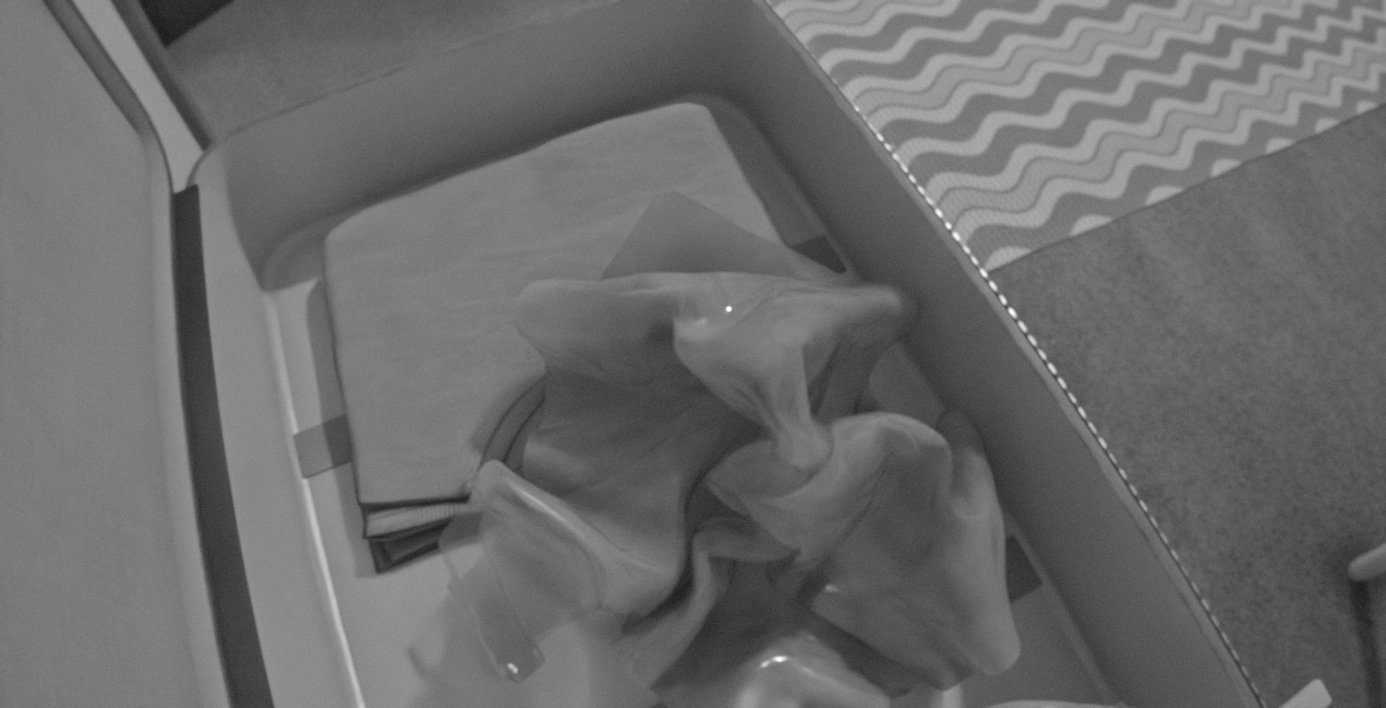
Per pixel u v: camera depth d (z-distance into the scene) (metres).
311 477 0.405
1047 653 0.356
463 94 0.457
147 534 0.261
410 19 1.344
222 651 0.265
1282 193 1.132
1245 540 0.861
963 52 1.271
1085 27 1.316
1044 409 0.329
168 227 0.361
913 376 0.429
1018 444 0.359
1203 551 0.857
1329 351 0.987
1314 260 1.066
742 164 0.505
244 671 0.264
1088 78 1.246
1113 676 0.340
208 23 1.382
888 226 0.403
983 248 1.069
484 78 0.454
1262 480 0.898
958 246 0.357
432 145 0.478
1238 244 1.079
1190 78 1.257
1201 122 1.202
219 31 1.366
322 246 0.480
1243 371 0.974
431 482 0.381
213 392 0.320
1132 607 0.311
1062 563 0.355
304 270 0.471
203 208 0.395
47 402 0.226
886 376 0.430
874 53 1.267
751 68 0.488
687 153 0.459
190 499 0.292
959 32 1.298
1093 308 1.024
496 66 0.451
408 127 0.459
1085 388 0.966
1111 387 0.966
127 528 0.249
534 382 0.406
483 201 0.455
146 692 0.220
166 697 0.230
